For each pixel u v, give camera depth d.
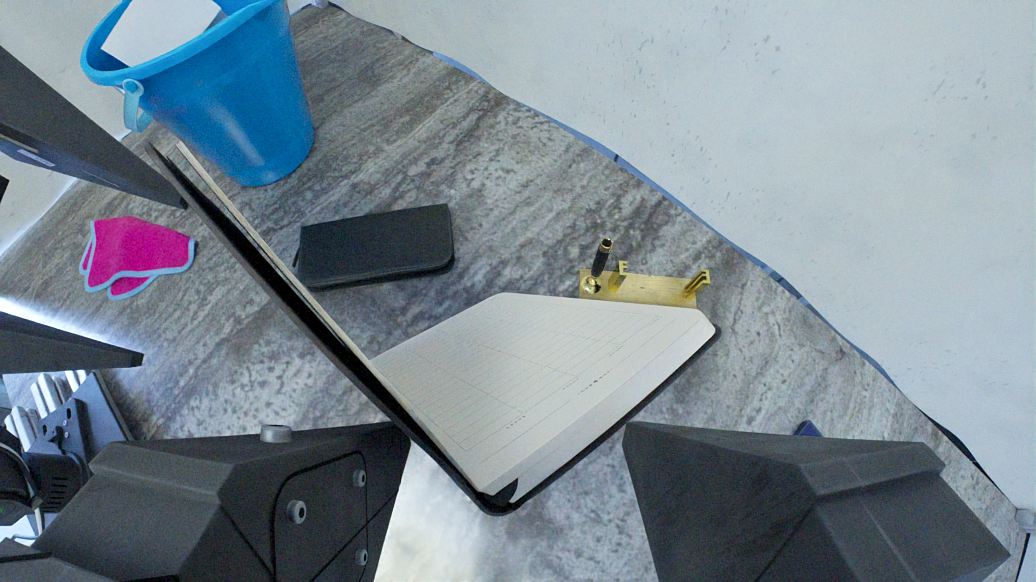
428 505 0.366
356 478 0.083
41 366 0.090
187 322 0.424
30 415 0.351
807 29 0.252
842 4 0.219
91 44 0.279
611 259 0.472
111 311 0.423
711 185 0.451
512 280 0.458
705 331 0.157
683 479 0.081
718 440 0.074
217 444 0.057
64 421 0.321
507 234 0.480
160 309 0.428
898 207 0.297
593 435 0.128
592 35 0.406
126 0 0.308
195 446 0.052
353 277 0.426
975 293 0.274
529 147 0.532
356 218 0.454
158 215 0.481
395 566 0.342
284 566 0.052
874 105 0.253
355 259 0.434
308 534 0.061
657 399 0.413
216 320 0.427
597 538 0.359
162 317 0.424
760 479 0.052
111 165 0.106
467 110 0.556
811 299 0.455
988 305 0.271
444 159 0.520
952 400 0.358
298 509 0.056
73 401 0.333
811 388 0.419
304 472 0.062
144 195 0.128
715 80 0.351
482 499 0.116
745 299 0.459
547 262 0.468
